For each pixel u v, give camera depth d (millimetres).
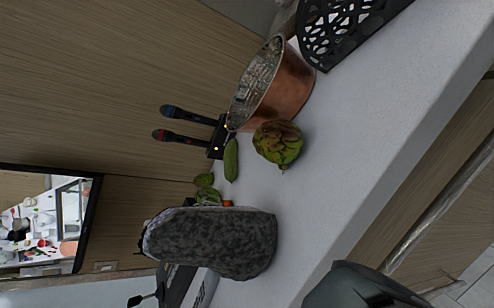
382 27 171
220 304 284
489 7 105
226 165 406
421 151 135
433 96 116
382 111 144
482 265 566
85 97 492
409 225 237
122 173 606
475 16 110
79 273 704
